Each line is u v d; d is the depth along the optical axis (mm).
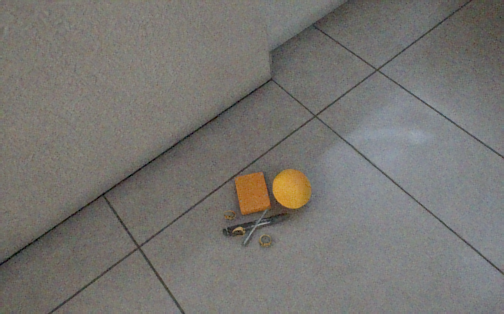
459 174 748
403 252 683
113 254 730
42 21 519
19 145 611
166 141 819
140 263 717
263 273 687
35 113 595
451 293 643
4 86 541
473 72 870
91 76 615
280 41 957
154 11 614
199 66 746
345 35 963
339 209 735
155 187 795
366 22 980
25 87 560
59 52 560
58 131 640
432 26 952
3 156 605
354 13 1000
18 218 699
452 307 632
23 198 679
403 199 733
